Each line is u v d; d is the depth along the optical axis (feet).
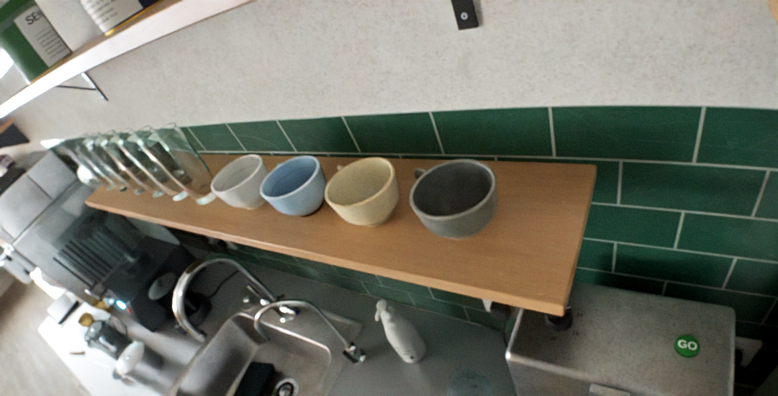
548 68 1.282
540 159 1.587
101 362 4.273
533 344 1.605
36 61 1.780
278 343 4.210
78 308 4.985
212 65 2.073
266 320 3.853
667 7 0.973
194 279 4.633
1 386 9.698
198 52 2.039
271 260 4.156
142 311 4.129
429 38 1.398
